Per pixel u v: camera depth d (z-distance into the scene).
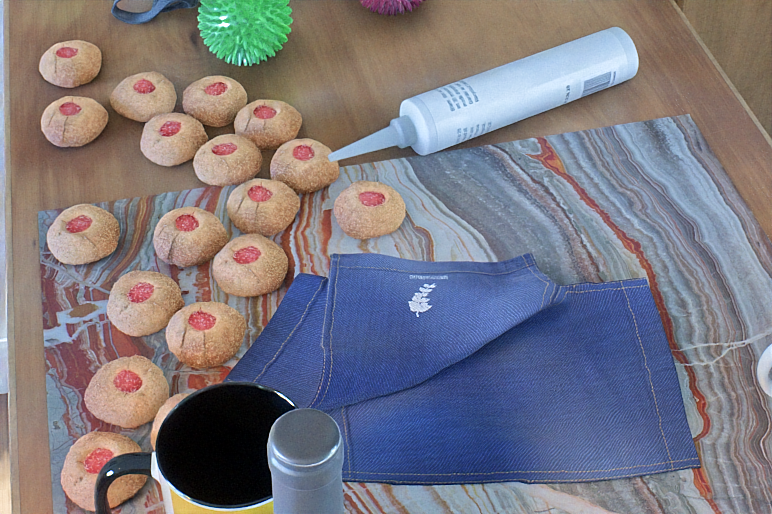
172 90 1.155
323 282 0.967
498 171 1.090
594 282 0.990
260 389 0.765
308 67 1.206
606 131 1.130
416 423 0.878
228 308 0.945
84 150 1.115
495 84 1.111
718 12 1.416
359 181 1.051
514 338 0.943
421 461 0.858
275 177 1.067
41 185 1.080
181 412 0.755
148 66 1.208
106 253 1.005
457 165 1.096
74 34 1.247
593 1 1.290
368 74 1.198
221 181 1.068
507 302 0.933
